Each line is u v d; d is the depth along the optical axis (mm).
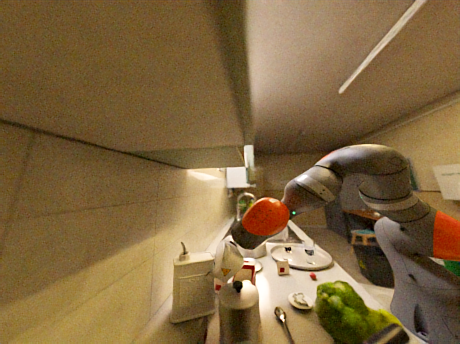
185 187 685
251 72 125
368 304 451
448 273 502
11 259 191
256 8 824
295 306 436
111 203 329
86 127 223
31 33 89
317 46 1057
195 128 236
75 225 261
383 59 1180
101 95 149
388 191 465
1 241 185
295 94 1604
